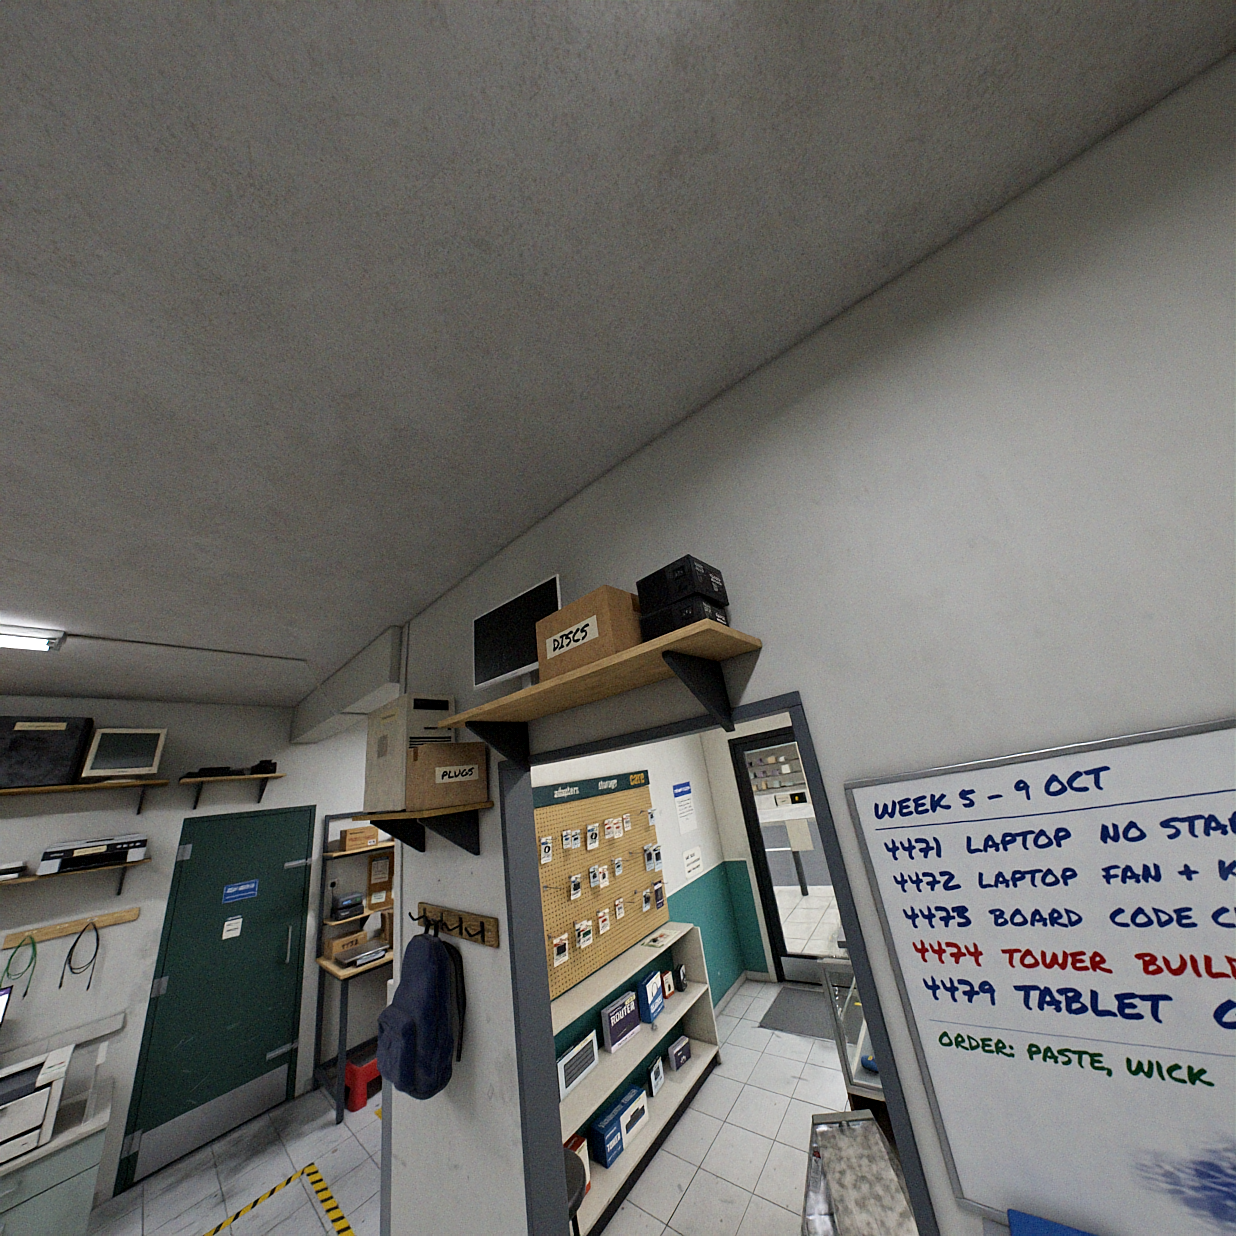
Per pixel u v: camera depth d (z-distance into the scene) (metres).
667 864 3.079
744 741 3.871
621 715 1.094
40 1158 1.503
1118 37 0.521
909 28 0.503
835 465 0.863
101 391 0.772
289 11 0.418
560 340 0.894
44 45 0.398
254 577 1.522
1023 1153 0.458
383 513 1.329
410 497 1.285
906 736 0.678
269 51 0.442
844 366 0.892
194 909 2.483
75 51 0.407
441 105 0.518
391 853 3.582
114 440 0.879
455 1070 1.215
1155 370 0.549
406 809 1.304
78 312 0.640
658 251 0.750
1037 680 0.578
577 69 0.508
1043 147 0.644
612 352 0.944
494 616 1.344
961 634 0.656
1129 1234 0.389
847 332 0.903
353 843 3.153
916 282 0.818
